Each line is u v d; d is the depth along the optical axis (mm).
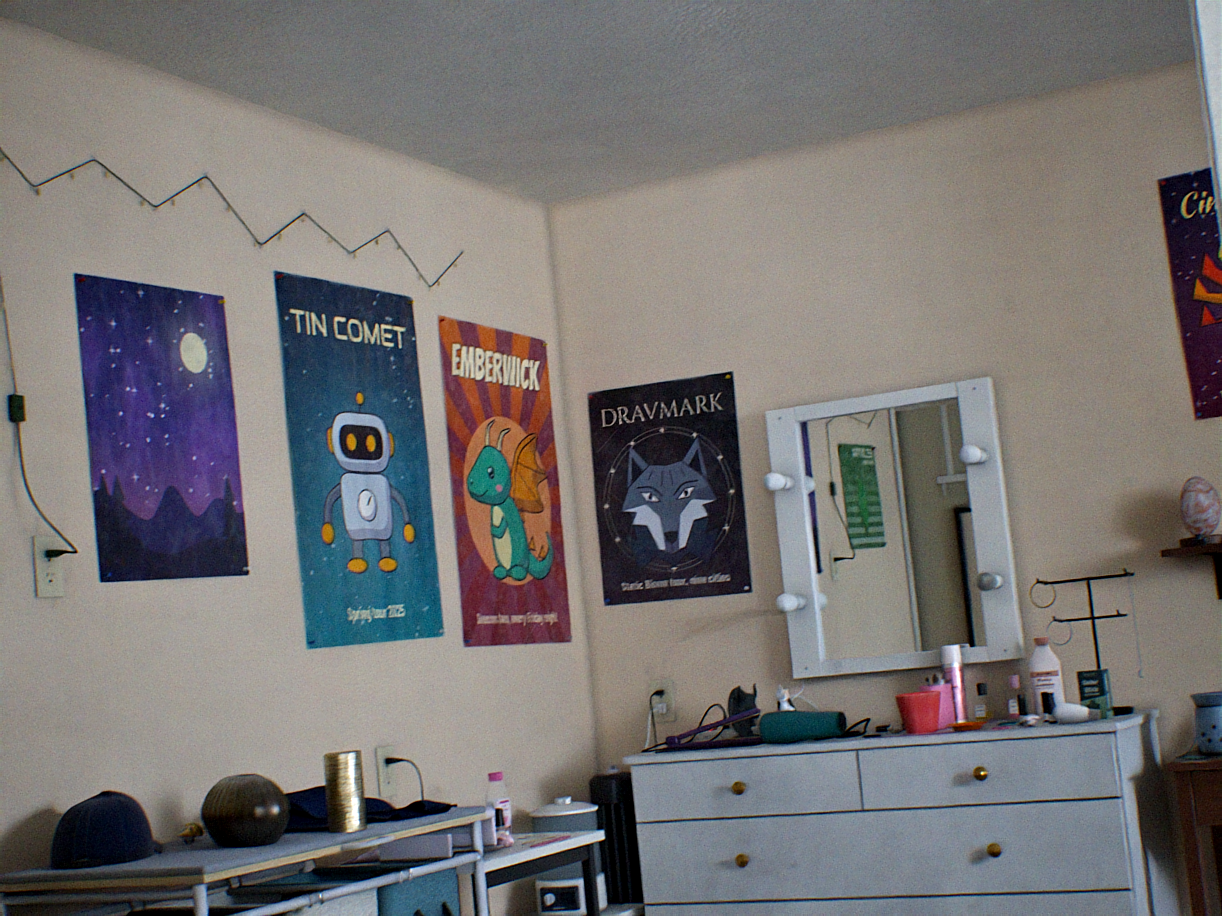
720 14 4020
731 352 5221
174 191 4024
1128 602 4688
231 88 4196
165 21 3744
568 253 5476
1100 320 4758
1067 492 4773
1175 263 4678
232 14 3741
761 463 5162
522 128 4726
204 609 3926
